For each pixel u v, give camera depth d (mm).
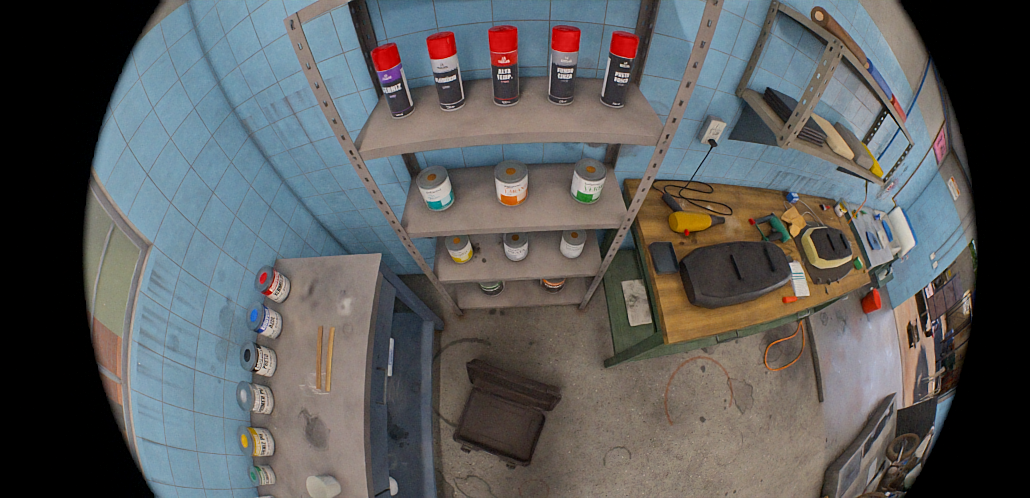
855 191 1078
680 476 1175
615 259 1644
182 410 225
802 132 525
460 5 504
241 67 411
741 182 1137
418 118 614
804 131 519
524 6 524
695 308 851
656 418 1386
